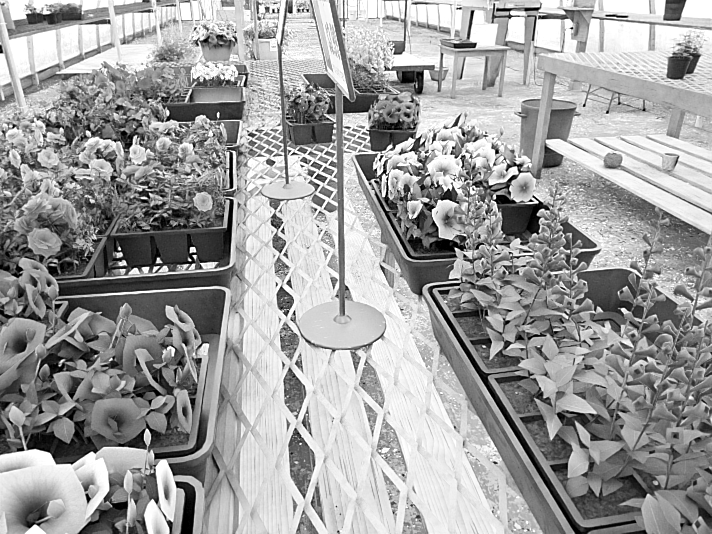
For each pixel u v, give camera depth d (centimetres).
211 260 88.5
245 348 163.4
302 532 136.5
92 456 35.9
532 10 708.5
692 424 36.8
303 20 2145.7
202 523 38.5
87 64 875.3
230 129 153.3
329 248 93.5
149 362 46.4
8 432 43.3
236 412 58.0
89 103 158.5
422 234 74.9
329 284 198.3
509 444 45.5
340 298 69.9
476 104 625.6
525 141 407.0
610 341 47.7
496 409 48.5
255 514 46.7
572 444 40.8
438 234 75.8
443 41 662.7
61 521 31.5
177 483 41.6
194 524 38.2
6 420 41.6
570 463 39.2
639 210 330.3
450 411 175.1
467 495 48.4
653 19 611.7
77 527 31.5
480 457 52.2
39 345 43.0
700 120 517.4
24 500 31.9
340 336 68.6
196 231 84.5
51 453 44.1
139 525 31.7
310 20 2144.0
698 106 230.8
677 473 38.4
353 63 221.5
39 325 46.4
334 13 46.9
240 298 79.1
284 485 118.6
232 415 57.9
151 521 31.3
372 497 115.7
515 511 141.7
